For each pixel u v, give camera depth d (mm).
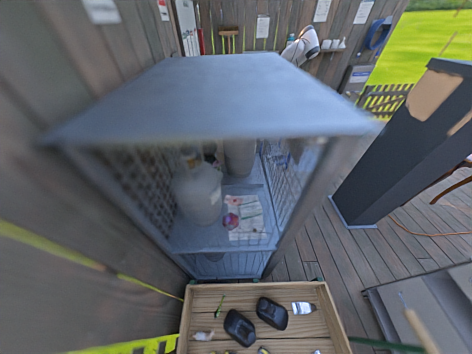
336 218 1716
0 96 254
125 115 354
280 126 294
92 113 369
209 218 821
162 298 783
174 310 927
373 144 1314
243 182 1134
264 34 2245
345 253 1463
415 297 853
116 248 491
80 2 400
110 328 456
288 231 636
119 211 509
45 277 305
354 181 1533
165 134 288
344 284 1299
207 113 346
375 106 2978
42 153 307
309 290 1026
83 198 388
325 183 425
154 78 580
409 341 873
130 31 603
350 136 312
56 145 316
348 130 280
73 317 354
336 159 356
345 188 1659
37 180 298
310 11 2088
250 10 2073
